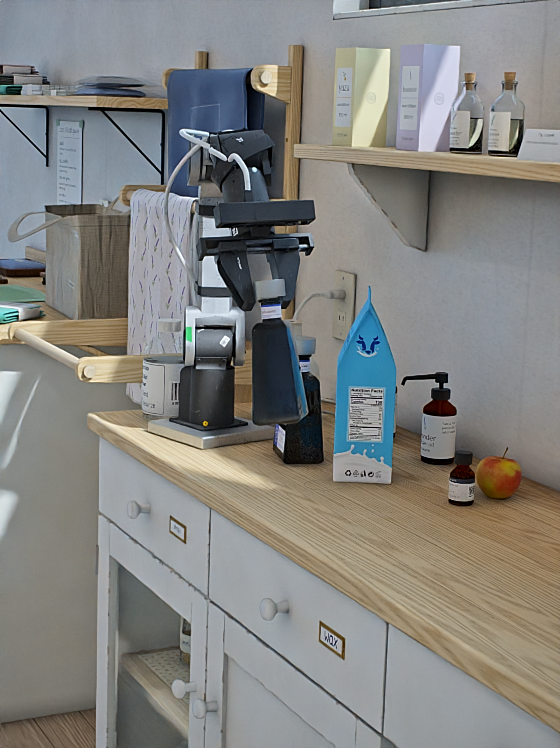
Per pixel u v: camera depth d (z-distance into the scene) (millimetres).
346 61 2226
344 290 2499
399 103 2099
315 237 2604
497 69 2071
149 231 2827
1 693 3102
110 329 3008
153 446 2156
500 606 1497
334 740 1666
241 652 1894
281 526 1760
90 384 3067
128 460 2251
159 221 2803
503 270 2081
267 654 1821
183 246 2678
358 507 1858
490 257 2109
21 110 4248
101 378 2548
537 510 1873
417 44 2048
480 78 2110
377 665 1565
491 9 2077
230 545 1908
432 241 2250
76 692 3179
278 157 2724
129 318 2962
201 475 1994
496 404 2114
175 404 2310
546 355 1999
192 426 2202
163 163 3239
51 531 3087
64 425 3058
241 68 2669
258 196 1849
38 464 3047
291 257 1843
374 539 1719
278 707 1815
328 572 1628
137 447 2171
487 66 2093
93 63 3650
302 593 1722
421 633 1451
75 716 3162
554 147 1742
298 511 1829
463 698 1413
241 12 2841
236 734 1939
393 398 1959
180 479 2020
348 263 2497
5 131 4415
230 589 1915
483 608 1489
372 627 1571
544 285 1995
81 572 3134
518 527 1791
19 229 4328
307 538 1714
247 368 2671
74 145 3809
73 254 3155
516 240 2049
